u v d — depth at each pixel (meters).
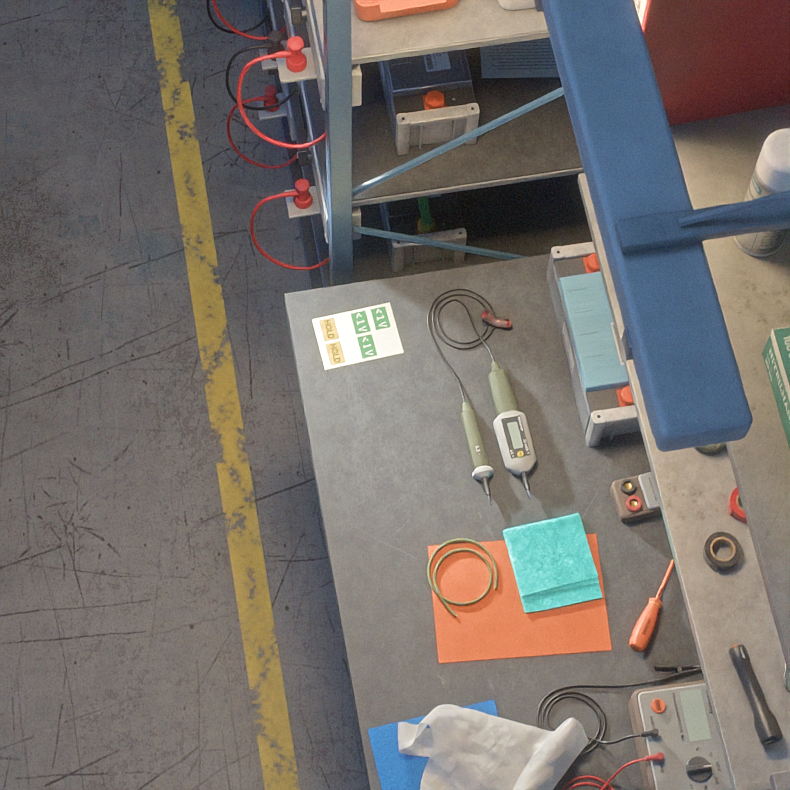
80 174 4.613
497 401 3.368
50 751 4.000
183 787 3.974
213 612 4.141
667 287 1.820
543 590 3.240
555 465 3.349
